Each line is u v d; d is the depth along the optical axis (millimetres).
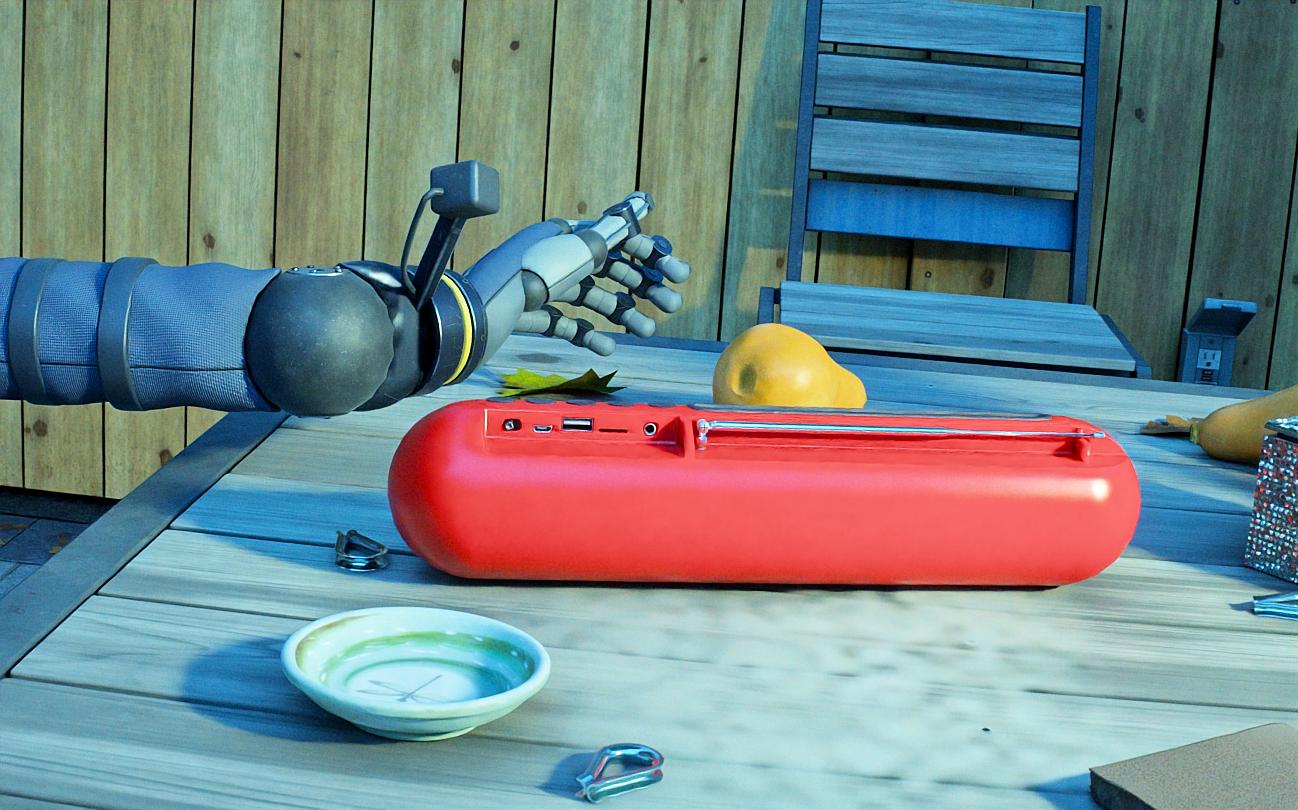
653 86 2872
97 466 3098
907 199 2729
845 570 832
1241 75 2779
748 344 1067
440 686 700
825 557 825
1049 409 1210
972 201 2725
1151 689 763
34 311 902
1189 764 662
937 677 764
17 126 2984
